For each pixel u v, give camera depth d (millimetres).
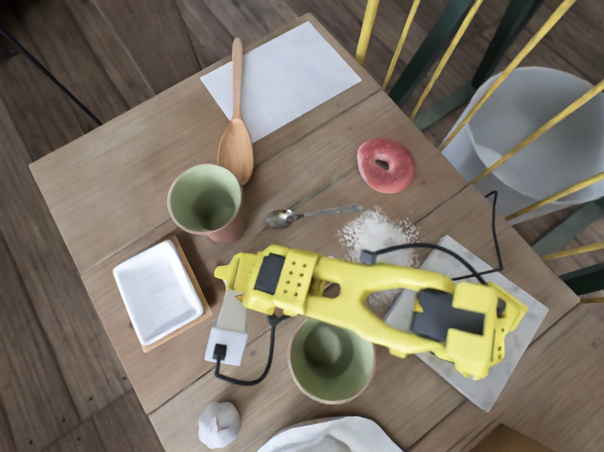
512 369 401
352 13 1424
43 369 1007
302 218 487
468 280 435
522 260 460
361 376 318
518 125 1056
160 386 421
